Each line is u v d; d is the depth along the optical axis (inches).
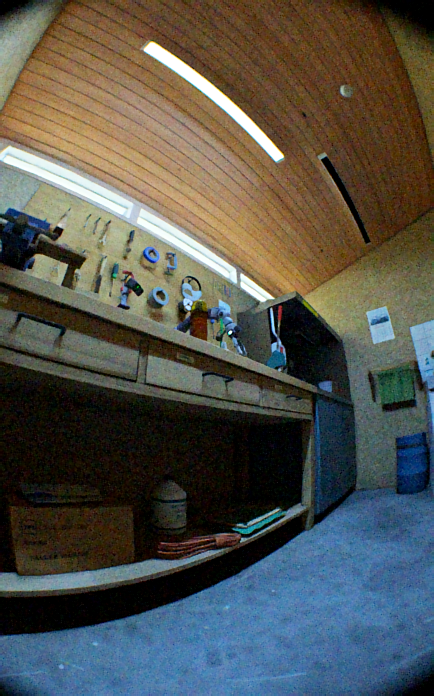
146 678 7.53
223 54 28.56
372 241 88.07
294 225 79.96
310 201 71.16
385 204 70.80
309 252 91.98
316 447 54.49
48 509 17.82
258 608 18.98
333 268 101.51
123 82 32.08
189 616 17.80
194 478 55.84
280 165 59.23
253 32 22.62
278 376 44.98
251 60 30.05
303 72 31.90
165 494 35.43
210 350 33.32
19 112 29.08
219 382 33.80
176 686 6.98
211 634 14.44
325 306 106.04
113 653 9.93
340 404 72.99
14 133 33.41
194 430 59.77
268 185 65.51
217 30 22.33
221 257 87.19
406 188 62.66
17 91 23.87
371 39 17.50
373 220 78.04
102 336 23.29
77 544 18.47
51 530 17.15
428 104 26.53
